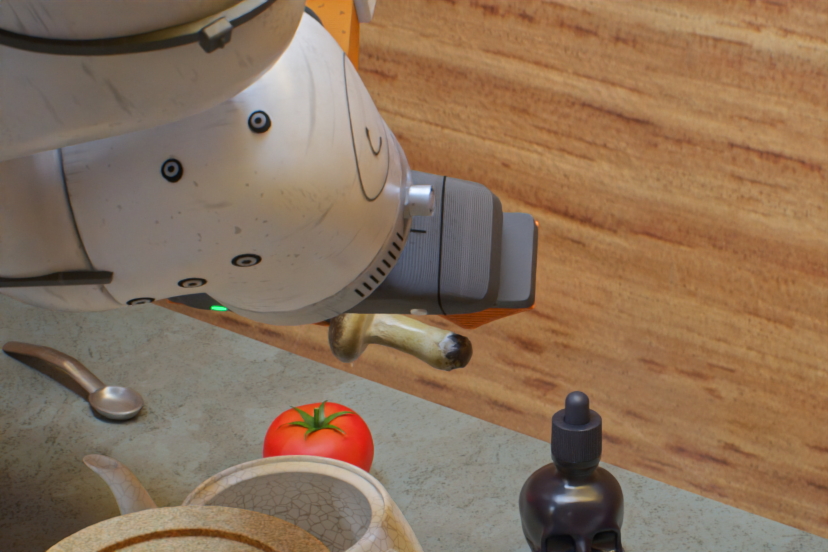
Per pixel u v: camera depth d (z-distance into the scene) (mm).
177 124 475
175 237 485
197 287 512
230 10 404
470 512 963
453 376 1049
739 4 856
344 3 589
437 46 962
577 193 950
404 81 983
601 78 914
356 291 561
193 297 622
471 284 615
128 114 420
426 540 938
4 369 1084
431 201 567
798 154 871
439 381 1056
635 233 941
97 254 493
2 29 385
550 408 1019
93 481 975
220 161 474
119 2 383
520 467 1005
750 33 859
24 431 1019
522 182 967
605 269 960
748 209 898
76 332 1130
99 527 676
